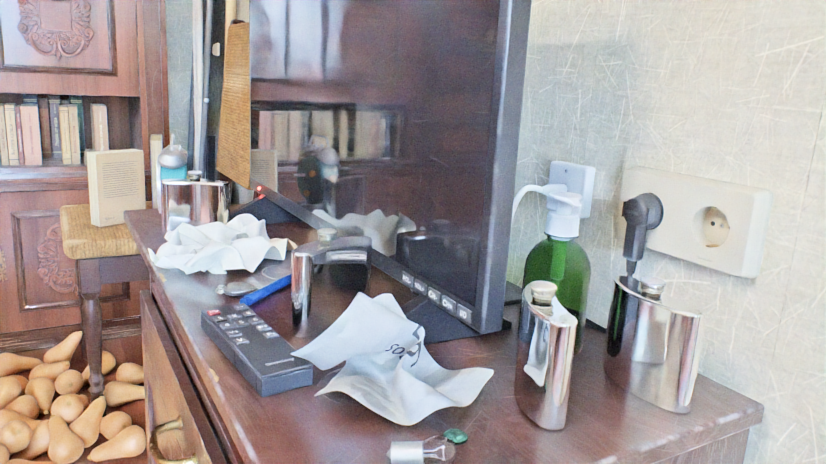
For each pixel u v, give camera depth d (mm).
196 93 2150
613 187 704
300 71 887
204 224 968
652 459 479
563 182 747
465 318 562
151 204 1834
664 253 627
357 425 479
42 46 1822
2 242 1828
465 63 539
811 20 512
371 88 697
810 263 525
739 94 569
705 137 601
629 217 634
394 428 478
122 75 1942
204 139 2070
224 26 1988
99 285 1486
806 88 519
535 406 492
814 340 526
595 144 723
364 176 728
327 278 643
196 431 736
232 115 1760
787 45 529
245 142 1652
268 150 1042
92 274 1473
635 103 670
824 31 504
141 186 1620
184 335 643
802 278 532
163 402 979
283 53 945
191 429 765
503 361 602
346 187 775
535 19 797
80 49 1865
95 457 1402
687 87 615
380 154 689
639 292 547
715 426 513
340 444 454
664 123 640
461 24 540
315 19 826
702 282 615
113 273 1505
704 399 549
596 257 734
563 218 597
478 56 522
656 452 480
